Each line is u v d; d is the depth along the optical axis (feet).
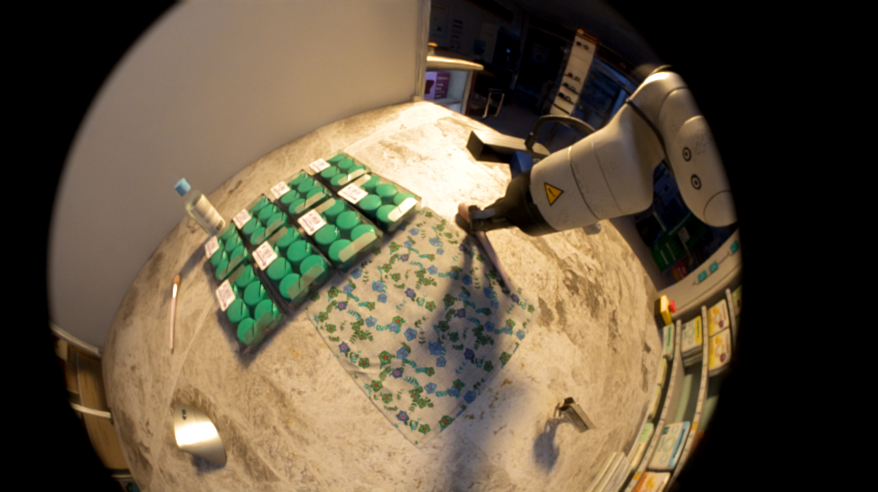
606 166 0.231
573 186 0.347
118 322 0.697
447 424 0.673
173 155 0.799
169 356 0.705
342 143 1.544
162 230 1.088
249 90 0.940
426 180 1.289
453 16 5.272
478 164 1.413
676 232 2.326
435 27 5.983
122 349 0.592
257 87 0.969
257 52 0.680
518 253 1.038
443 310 0.895
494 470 0.547
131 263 0.852
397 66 1.586
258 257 0.916
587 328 0.821
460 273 0.977
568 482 0.399
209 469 0.425
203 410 0.607
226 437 0.565
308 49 0.935
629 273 0.985
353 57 1.246
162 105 0.398
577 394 0.662
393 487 0.538
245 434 0.597
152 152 0.591
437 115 1.885
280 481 0.503
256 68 0.809
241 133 1.208
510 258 1.022
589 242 1.104
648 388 0.512
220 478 0.417
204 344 0.779
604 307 0.870
